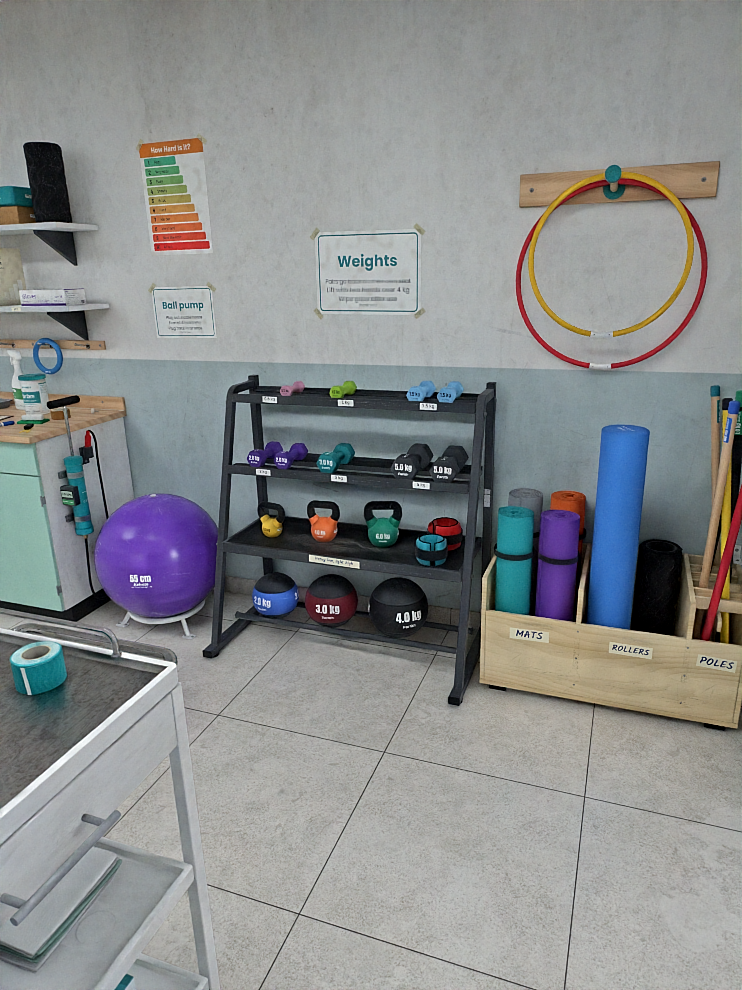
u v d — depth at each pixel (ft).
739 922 5.123
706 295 7.267
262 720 7.577
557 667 7.589
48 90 9.206
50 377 10.658
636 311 7.544
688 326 7.412
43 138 9.449
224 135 8.555
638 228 7.299
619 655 7.298
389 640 8.484
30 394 9.990
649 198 7.126
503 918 5.200
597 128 7.157
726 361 7.386
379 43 7.633
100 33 8.717
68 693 3.349
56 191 9.064
